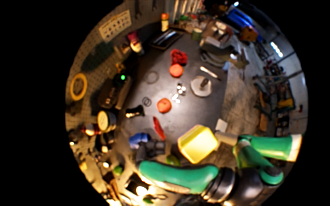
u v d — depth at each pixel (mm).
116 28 99
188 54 446
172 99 384
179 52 411
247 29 1678
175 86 396
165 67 402
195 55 455
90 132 144
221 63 461
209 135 265
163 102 328
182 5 322
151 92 369
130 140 255
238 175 56
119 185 192
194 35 436
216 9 1241
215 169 73
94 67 128
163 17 291
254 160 84
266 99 1380
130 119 328
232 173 60
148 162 87
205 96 398
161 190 278
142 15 159
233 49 300
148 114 351
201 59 443
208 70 452
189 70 426
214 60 434
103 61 172
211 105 418
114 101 263
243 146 187
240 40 2369
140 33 295
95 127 192
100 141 246
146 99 358
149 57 394
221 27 658
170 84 393
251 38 1940
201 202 930
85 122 132
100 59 143
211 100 422
